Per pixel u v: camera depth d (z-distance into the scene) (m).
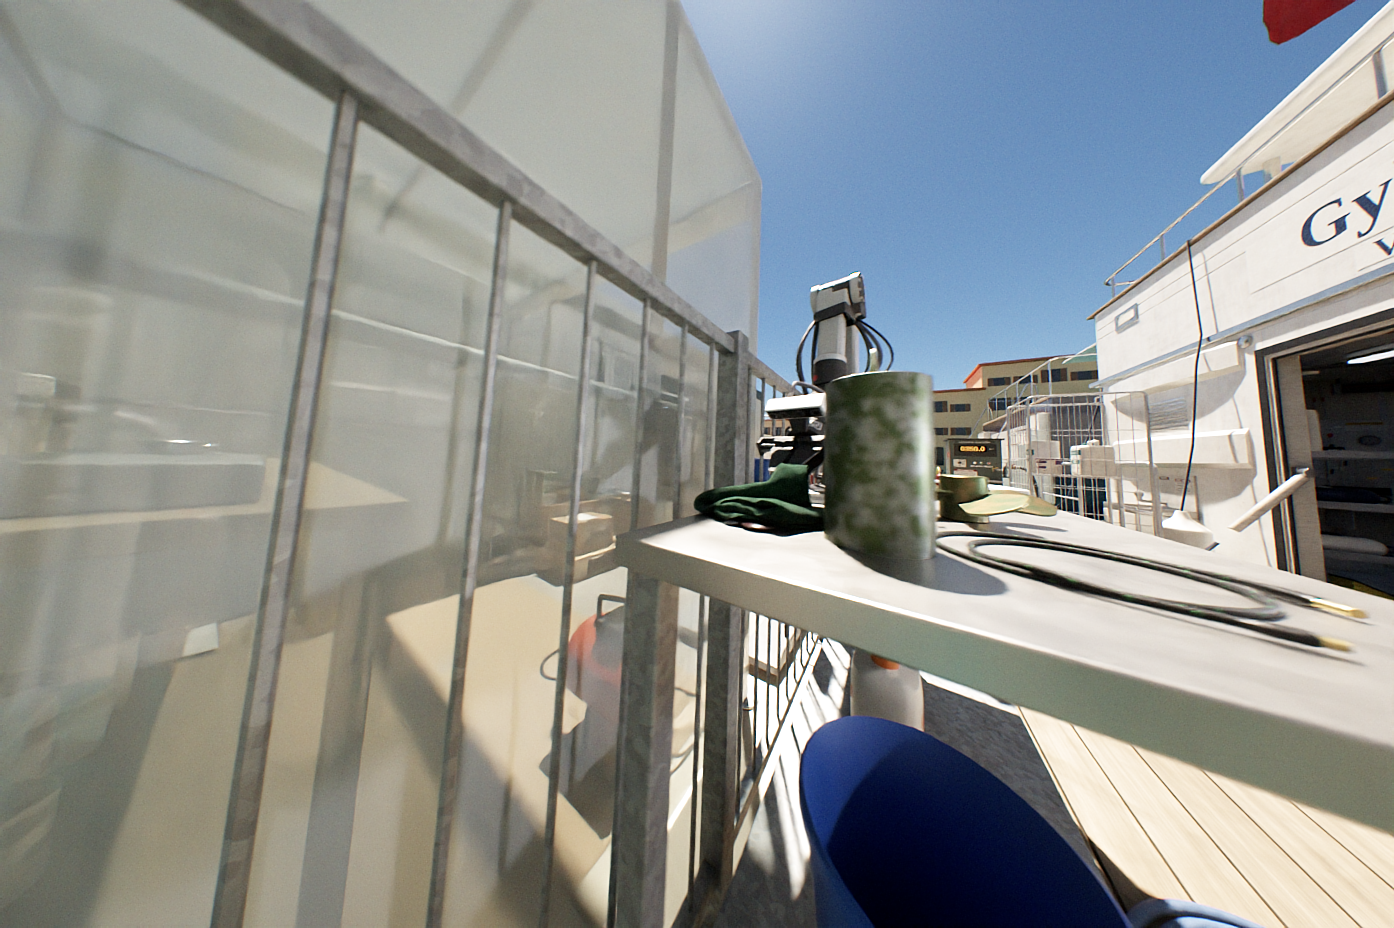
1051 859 0.329
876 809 0.443
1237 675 0.126
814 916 0.431
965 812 0.401
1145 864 0.672
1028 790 0.613
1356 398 3.366
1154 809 0.784
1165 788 0.838
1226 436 2.729
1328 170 2.122
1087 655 0.135
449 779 0.224
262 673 0.158
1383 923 0.598
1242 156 3.544
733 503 0.375
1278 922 0.593
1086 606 0.185
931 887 0.408
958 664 0.153
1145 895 0.623
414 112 0.202
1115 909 0.274
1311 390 3.514
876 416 0.278
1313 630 0.167
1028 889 0.343
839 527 0.295
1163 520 3.132
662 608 0.285
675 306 0.447
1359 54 2.662
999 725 0.766
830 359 0.545
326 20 0.171
